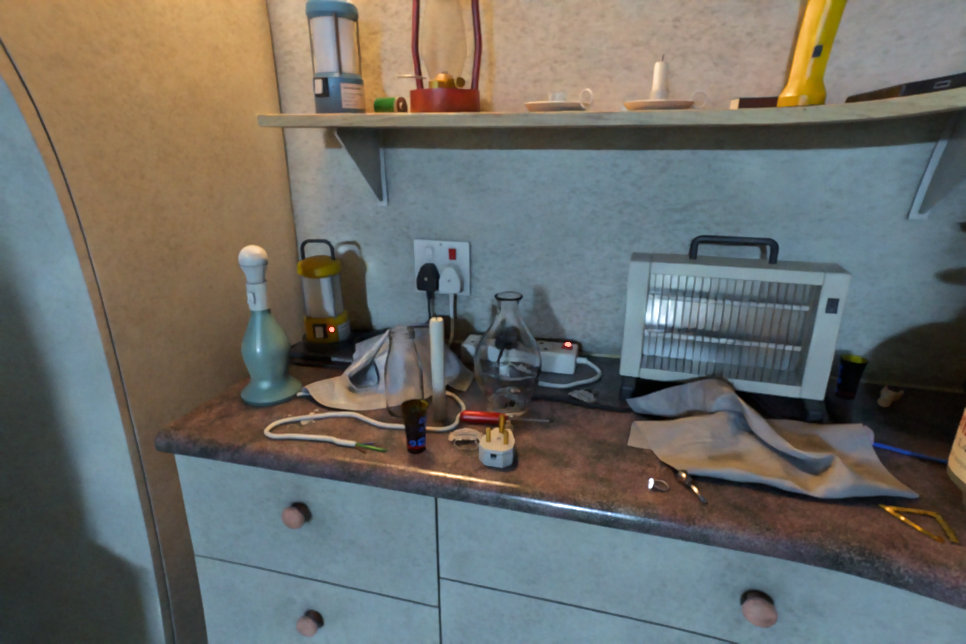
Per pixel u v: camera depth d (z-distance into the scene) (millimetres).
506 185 1085
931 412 921
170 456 949
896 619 656
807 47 820
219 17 981
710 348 978
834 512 673
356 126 898
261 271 897
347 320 1146
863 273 973
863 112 718
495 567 790
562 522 736
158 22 871
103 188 796
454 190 1116
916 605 645
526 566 775
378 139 1115
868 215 943
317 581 898
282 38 1109
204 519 919
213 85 974
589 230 1070
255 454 808
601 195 1044
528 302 1150
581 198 1055
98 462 896
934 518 677
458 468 755
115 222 815
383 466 764
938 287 955
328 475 781
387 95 1090
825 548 626
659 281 969
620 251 1068
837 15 804
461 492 730
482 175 1091
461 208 1124
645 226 1041
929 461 787
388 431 850
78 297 794
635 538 714
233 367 1081
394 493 796
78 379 847
